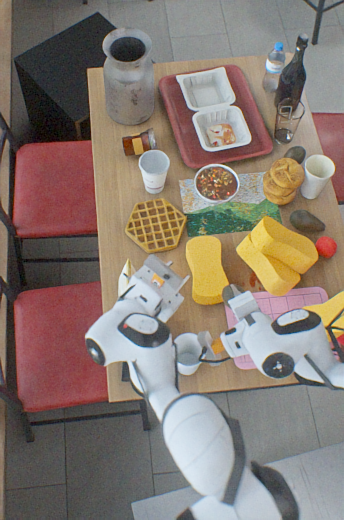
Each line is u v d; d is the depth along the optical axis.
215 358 1.602
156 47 3.470
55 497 2.319
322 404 2.488
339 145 2.546
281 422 2.453
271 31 3.530
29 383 2.069
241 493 1.093
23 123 3.204
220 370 1.801
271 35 3.514
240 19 3.578
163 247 1.981
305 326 1.456
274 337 1.464
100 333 1.381
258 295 1.915
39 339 2.140
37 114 2.994
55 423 2.258
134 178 2.136
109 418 2.462
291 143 2.208
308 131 2.235
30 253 2.829
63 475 2.359
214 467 1.077
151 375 1.376
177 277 1.414
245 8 3.624
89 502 2.310
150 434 2.431
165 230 2.012
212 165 2.084
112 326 1.394
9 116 2.647
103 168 2.157
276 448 2.404
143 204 2.067
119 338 1.370
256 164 2.164
